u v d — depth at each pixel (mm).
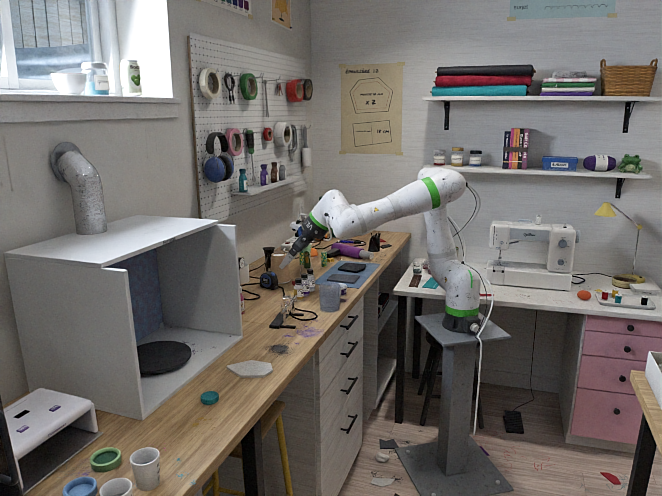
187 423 1148
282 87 2567
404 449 2441
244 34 2211
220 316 1588
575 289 2451
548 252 2432
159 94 1793
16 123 1209
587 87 2352
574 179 2652
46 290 1157
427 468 2303
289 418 1786
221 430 1122
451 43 2688
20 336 1227
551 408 2784
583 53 2497
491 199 2815
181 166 1862
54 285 1144
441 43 2704
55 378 1221
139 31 1759
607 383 2287
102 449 1025
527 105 2640
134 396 1145
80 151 1388
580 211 2679
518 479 2237
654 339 2176
